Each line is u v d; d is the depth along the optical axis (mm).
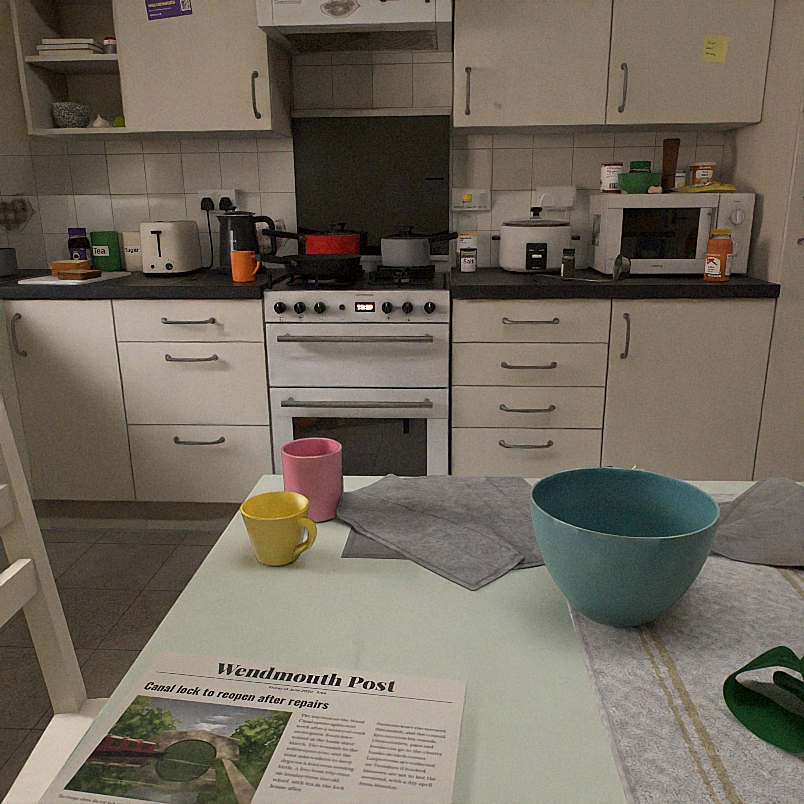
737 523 887
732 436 2320
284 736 567
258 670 648
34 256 2898
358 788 516
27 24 2440
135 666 664
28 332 2368
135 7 2330
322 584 803
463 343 2290
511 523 943
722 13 2232
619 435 2342
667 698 609
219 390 2384
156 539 2562
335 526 946
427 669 656
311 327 2293
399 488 1044
